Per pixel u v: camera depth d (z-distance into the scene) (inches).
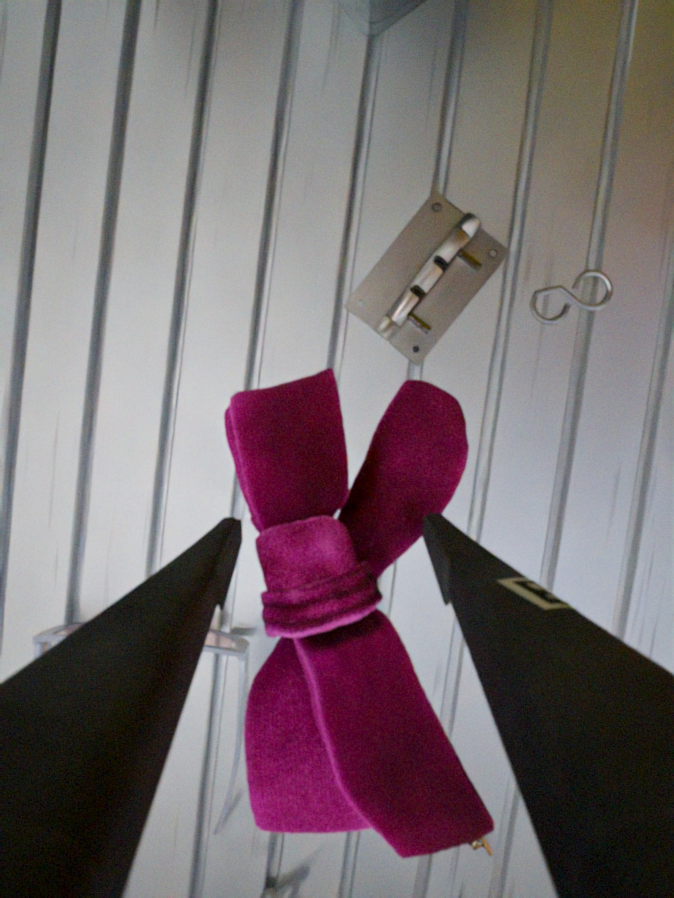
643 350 17.67
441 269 17.51
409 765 4.84
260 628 18.53
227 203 17.73
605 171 17.82
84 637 3.76
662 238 17.45
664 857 2.16
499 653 3.67
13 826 2.32
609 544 18.07
